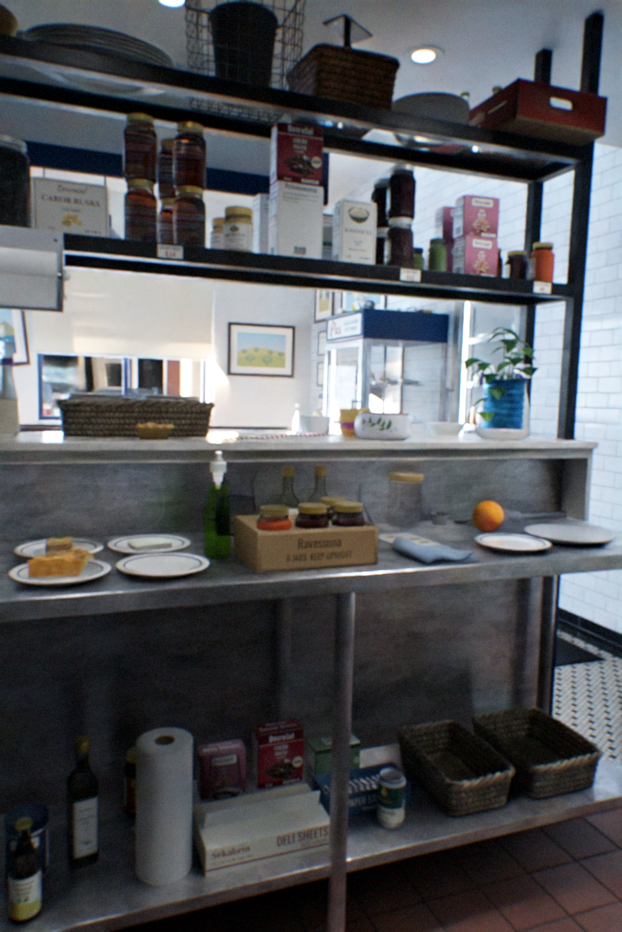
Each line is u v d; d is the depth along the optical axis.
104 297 6.556
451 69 2.376
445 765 1.900
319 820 1.562
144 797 1.420
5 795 1.705
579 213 2.077
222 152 2.562
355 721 2.035
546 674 2.173
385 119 1.824
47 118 2.345
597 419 3.548
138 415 1.774
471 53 2.264
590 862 1.922
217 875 1.465
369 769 1.797
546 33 2.134
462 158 2.147
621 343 3.395
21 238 1.537
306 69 1.827
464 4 1.987
